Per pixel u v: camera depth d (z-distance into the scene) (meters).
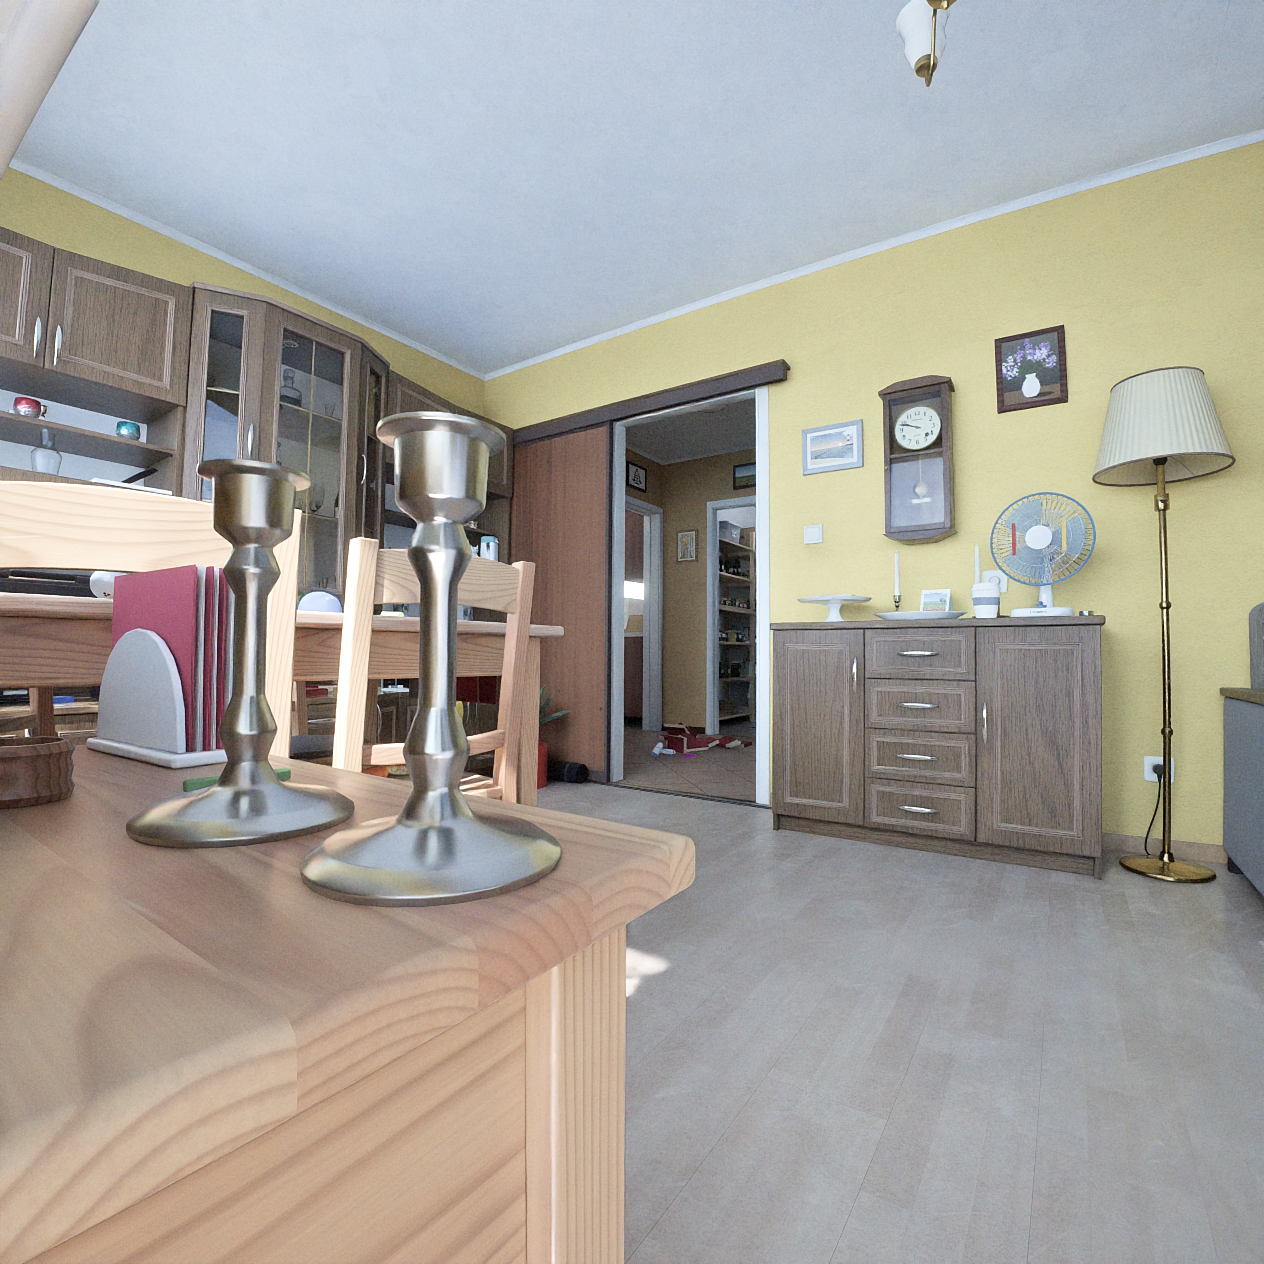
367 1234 0.155
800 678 2.455
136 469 2.520
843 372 2.820
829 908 1.722
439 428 0.195
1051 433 2.362
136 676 0.389
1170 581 2.145
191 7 1.652
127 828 0.222
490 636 1.285
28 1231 0.079
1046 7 1.640
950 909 1.703
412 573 0.949
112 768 0.353
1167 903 1.703
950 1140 0.864
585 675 3.500
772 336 3.016
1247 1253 0.654
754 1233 0.721
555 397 3.784
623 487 3.590
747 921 1.638
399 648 1.113
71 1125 0.085
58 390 2.186
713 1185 0.794
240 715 0.244
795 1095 0.969
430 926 0.155
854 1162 0.829
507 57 1.853
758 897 1.805
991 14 1.674
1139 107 1.946
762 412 3.025
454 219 2.601
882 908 1.718
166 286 2.301
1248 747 1.731
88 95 1.917
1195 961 1.363
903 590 2.653
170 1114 0.095
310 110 2.030
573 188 2.423
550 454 3.696
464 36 1.781
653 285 3.089
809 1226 0.729
